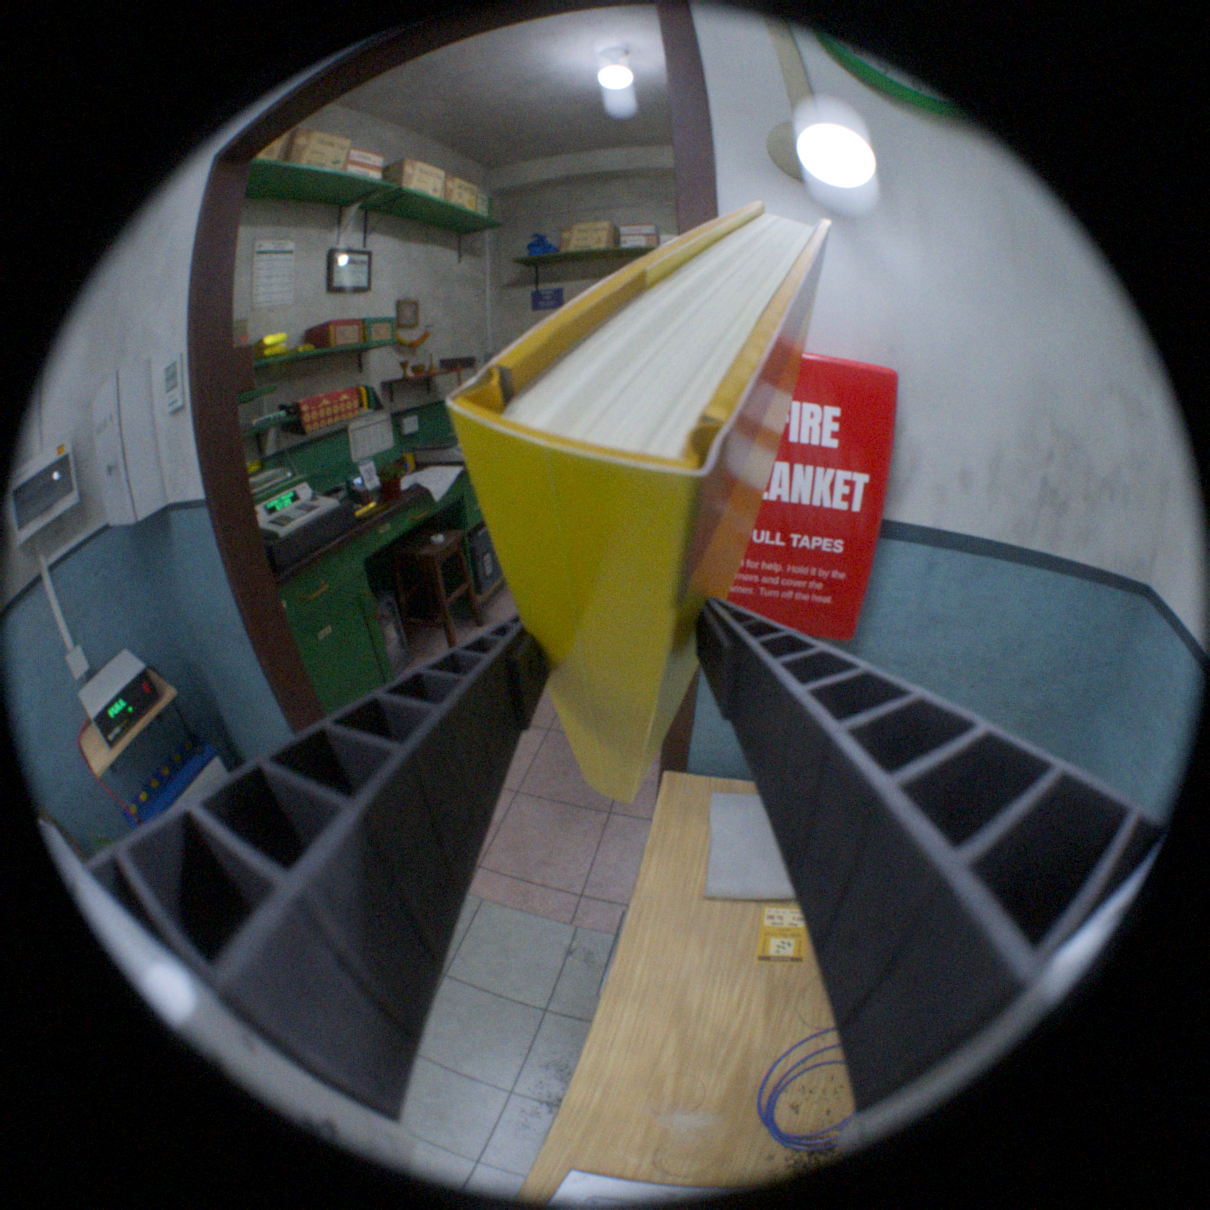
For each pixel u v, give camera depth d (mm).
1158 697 245
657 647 66
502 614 2662
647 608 58
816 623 464
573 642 75
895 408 341
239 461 740
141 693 797
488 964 987
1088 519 324
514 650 77
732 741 623
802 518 417
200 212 360
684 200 320
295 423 1504
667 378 52
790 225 107
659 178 2301
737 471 62
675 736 636
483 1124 499
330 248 1391
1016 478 351
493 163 2200
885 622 481
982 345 300
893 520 426
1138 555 295
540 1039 782
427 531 2301
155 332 532
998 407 325
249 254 1003
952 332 309
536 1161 152
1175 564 222
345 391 1718
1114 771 321
